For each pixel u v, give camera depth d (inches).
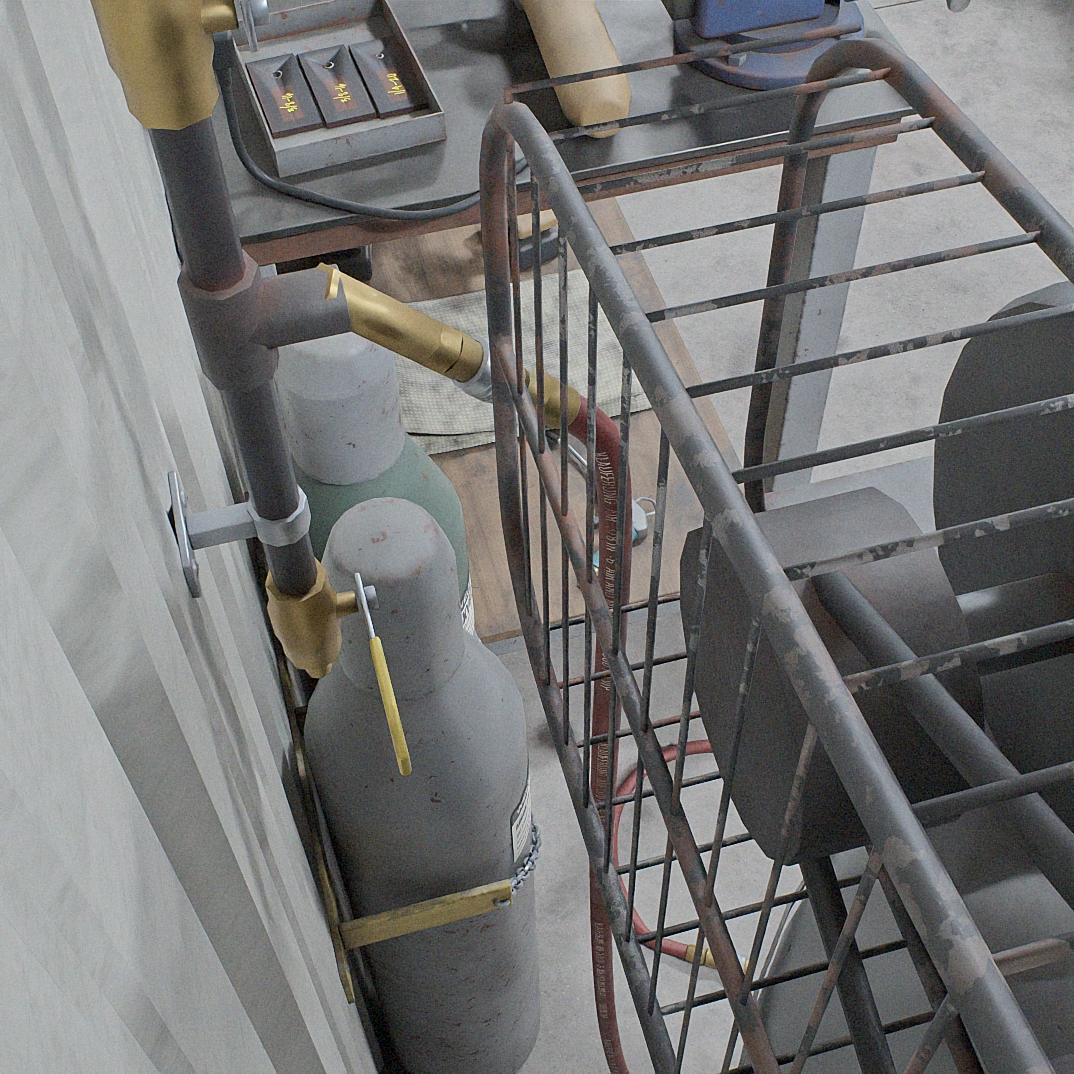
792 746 14.22
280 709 47.96
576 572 16.43
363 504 39.21
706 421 79.49
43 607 15.66
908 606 14.43
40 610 11.98
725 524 10.04
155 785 19.44
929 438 10.69
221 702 26.51
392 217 47.97
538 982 63.75
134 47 17.89
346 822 45.54
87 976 11.35
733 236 100.09
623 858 72.50
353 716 42.71
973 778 11.71
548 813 74.05
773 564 9.71
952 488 18.66
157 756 19.23
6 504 14.49
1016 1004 7.56
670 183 51.51
